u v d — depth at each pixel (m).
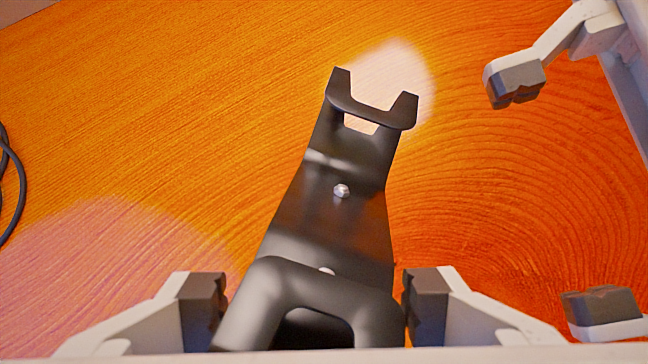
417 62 0.542
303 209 0.160
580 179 0.486
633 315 0.120
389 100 0.531
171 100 0.554
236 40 0.572
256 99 0.545
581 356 0.065
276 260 0.111
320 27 0.567
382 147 0.220
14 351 0.481
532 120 0.510
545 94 0.517
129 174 0.530
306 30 0.568
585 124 0.503
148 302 0.096
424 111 0.523
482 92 0.524
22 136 0.557
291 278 0.109
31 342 0.483
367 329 0.104
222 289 0.111
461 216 0.485
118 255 0.503
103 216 0.518
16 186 0.538
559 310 0.450
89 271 0.500
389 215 0.491
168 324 0.096
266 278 0.106
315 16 0.573
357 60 0.550
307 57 0.557
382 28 0.560
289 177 0.513
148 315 0.090
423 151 0.509
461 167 0.500
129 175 0.530
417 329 0.103
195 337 0.101
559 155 0.495
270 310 0.100
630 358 0.064
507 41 0.541
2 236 0.512
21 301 0.497
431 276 0.109
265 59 0.560
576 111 0.508
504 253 0.470
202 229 0.504
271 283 0.106
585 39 0.142
